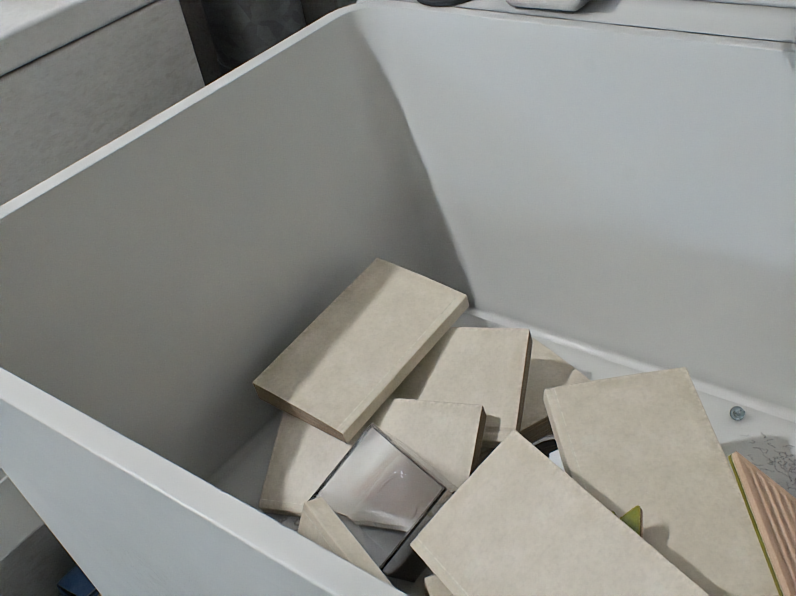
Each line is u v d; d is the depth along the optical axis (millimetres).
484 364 780
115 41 787
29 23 723
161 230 702
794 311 714
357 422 742
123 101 810
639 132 715
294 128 789
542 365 831
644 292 793
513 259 869
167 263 714
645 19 692
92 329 673
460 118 818
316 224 838
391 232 925
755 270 716
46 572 891
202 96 706
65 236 639
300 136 797
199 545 426
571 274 834
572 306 854
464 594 577
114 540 537
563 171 779
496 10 753
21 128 741
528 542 571
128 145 662
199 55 1171
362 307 825
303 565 342
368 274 855
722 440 756
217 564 428
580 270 825
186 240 723
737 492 609
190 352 753
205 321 758
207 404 781
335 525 616
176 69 846
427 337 786
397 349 782
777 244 693
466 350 793
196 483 384
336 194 850
